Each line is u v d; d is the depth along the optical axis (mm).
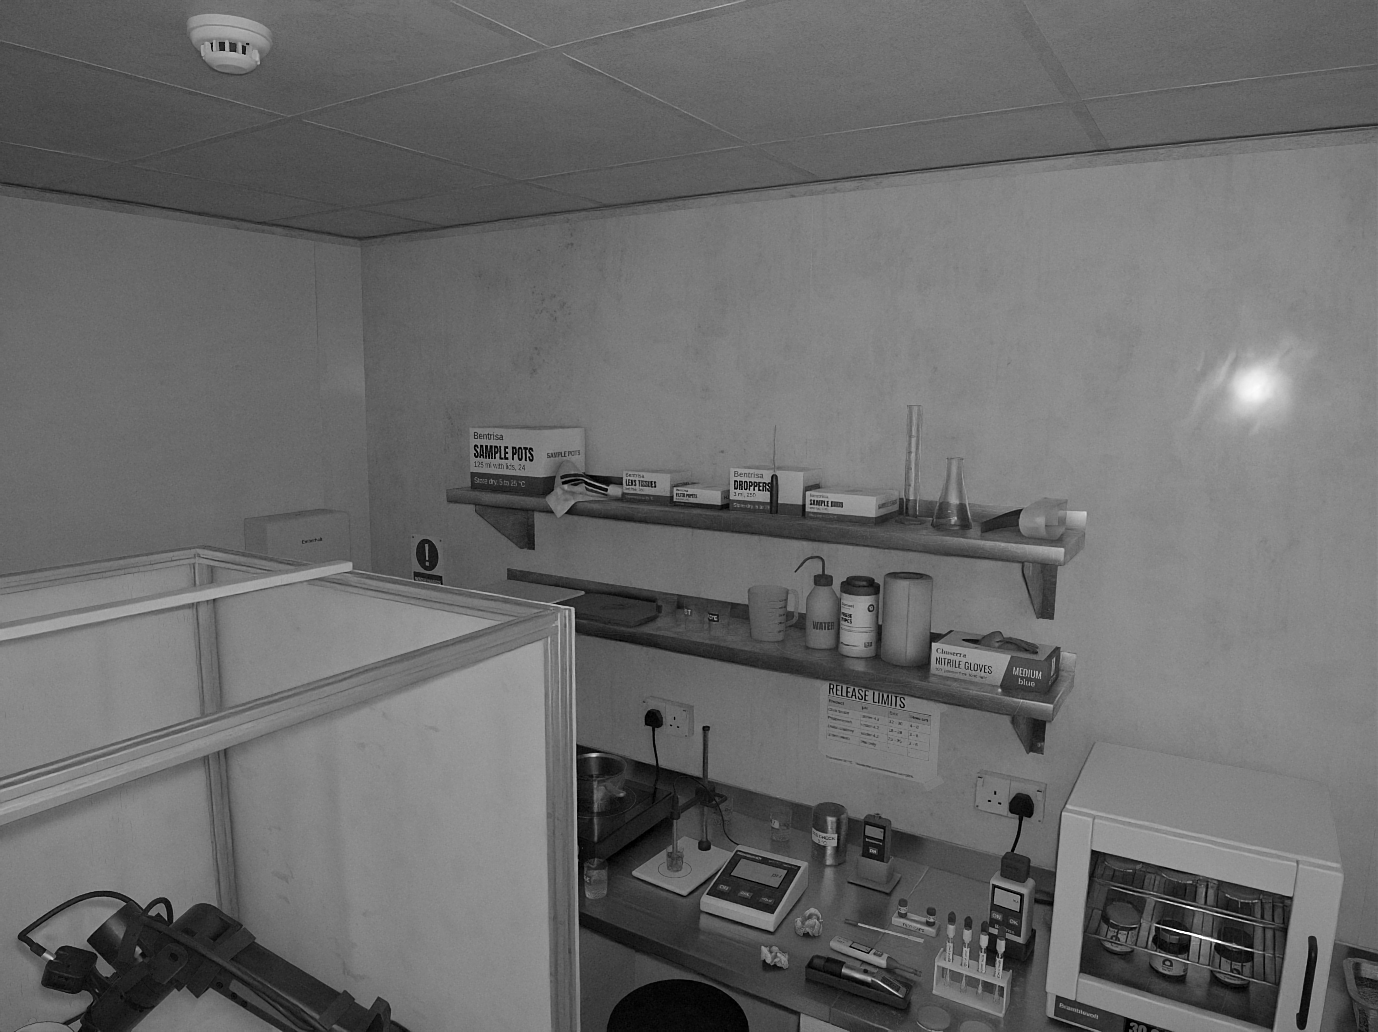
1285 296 1624
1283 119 1504
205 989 1044
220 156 1845
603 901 1956
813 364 2138
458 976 1566
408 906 1614
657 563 2443
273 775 1792
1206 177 1669
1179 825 1436
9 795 709
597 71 1345
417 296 2816
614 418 2465
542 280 2544
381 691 1035
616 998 2539
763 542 2264
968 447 1967
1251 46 1188
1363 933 1662
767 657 2016
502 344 2650
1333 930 1296
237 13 1123
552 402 2574
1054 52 1238
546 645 1322
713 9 1116
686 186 2134
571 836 1371
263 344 2673
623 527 2490
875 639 1997
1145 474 1785
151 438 2416
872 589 1969
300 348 2780
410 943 1625
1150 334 1752
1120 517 1819
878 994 1626
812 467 2170
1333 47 1177
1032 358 1875
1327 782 1672
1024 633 1948
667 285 2328
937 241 1952
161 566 1723
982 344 1926
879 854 2020
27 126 1601
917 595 1908
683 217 2280
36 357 2159
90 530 2301
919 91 1421
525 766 1419
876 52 1257
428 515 2900
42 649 1579
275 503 2752
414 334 2842
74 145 1738
